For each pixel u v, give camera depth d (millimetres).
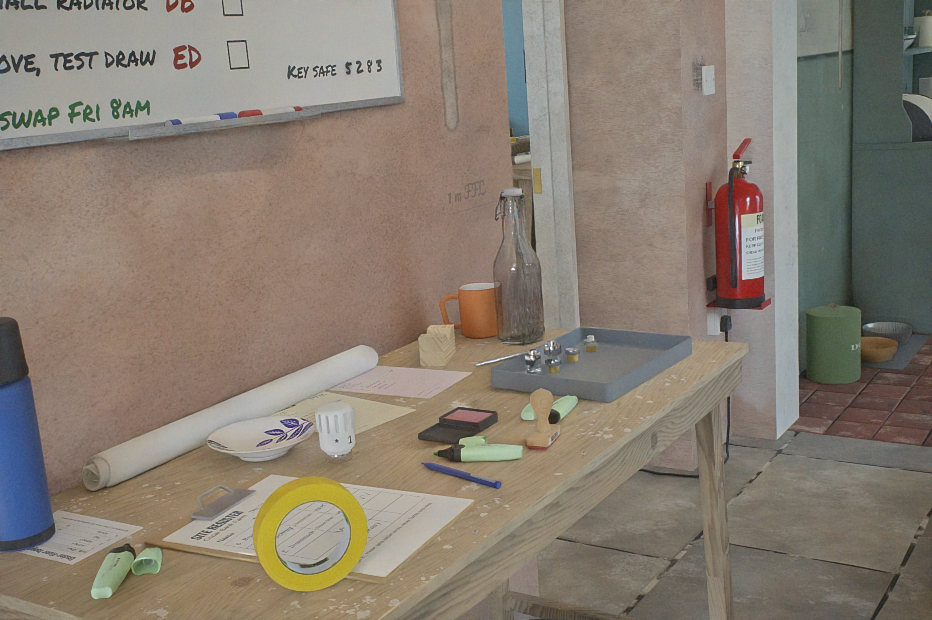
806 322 4361
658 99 3325
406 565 1188
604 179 3478
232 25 1730
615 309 3559
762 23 3479
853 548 2941
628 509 3286
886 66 4771
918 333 4940
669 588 2794
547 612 2288
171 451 1557
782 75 3578
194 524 1326
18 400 1273
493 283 2159
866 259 4993
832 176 4695
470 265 2369
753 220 3405
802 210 4366
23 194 1455
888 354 4525
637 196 3431
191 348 1715
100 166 1553
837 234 4817
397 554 1205
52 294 1500
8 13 1408
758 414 3776
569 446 1509
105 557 1267
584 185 3519
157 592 1170
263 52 1790
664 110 3322
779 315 3707
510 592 2356
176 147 1666
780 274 3689
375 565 1182
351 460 1517
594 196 3509
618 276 3527
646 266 3468
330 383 1850
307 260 1928
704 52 3409
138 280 1621
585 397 1698
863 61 4816
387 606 1101
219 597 1148
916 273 4894
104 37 1531
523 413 1621
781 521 3132
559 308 3623
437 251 2261
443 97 2246
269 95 1807
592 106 3444
